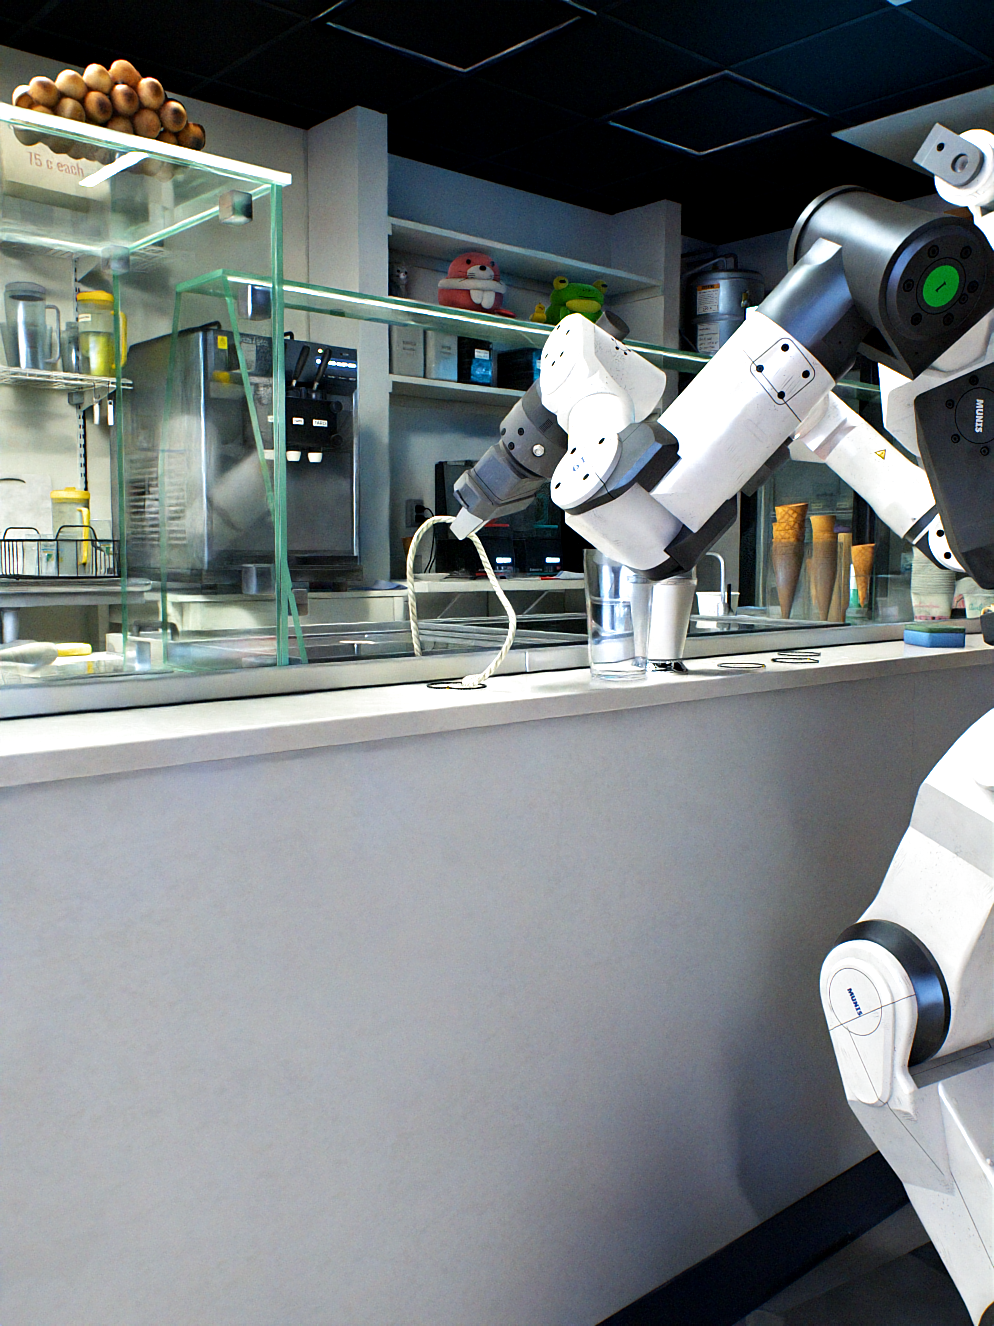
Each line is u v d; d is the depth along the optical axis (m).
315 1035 1.102
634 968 1.399
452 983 1.210
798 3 3.436
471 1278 1.258
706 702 1.453
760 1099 1.591
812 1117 1.679
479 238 4.651
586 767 1.319
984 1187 1.101
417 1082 1.189
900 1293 1.316
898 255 0.861
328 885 1.100
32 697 1.067
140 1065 0.987
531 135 4.533
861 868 1.719
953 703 1.865
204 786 1.008
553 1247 1.340
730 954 1.522
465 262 4.701
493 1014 1.252
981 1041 1.192
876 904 1.192
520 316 5.254
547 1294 1.339
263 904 1.055
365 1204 1.156
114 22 3.575
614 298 5.578
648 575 1.053
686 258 5.962
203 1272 1.041
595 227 5.522
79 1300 0.966
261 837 1.049
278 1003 1.073
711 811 1.475
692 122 4.389
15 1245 0.928
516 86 4.056
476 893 1.223
